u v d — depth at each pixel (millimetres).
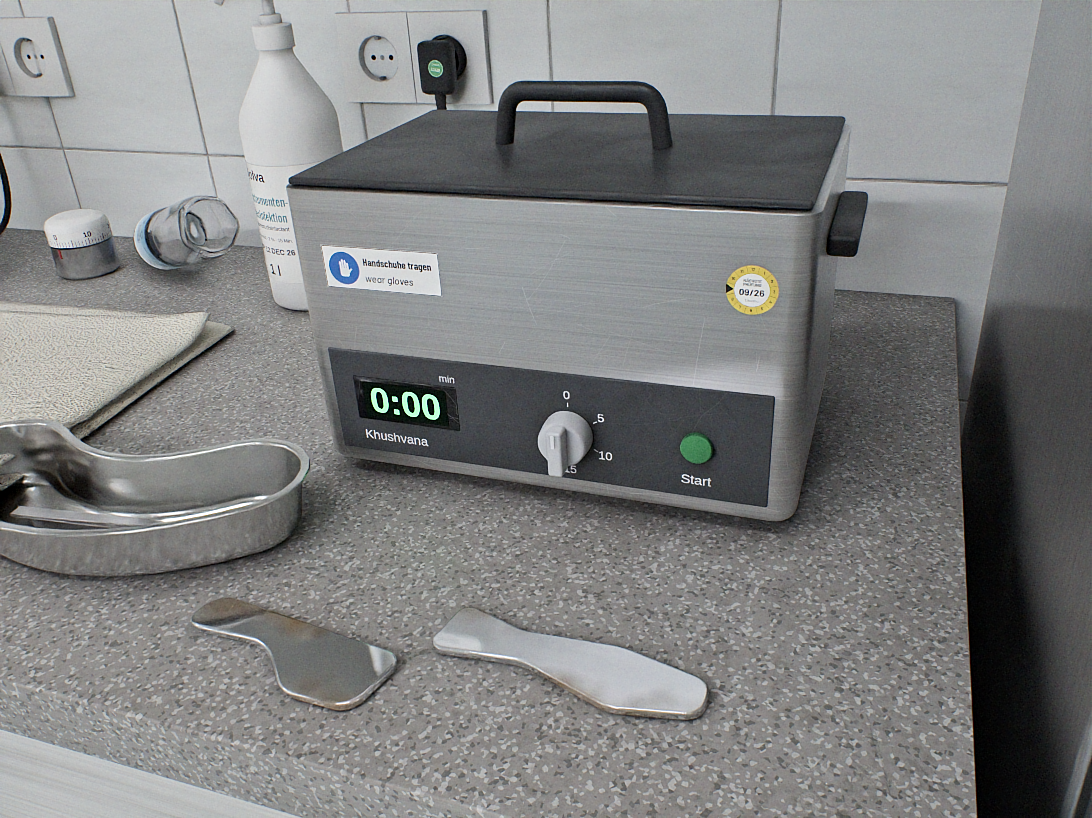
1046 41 652
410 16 873
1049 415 468
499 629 478
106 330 812
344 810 424
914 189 803
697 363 503
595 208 482
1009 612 512
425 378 568
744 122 603
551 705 438
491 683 453
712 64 811
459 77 893
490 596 509
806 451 563
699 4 793
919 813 378
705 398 510
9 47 1044
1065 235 487
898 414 658
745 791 391
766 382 495
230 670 470
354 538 563
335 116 837
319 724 436
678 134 584
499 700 443
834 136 558
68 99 1060
